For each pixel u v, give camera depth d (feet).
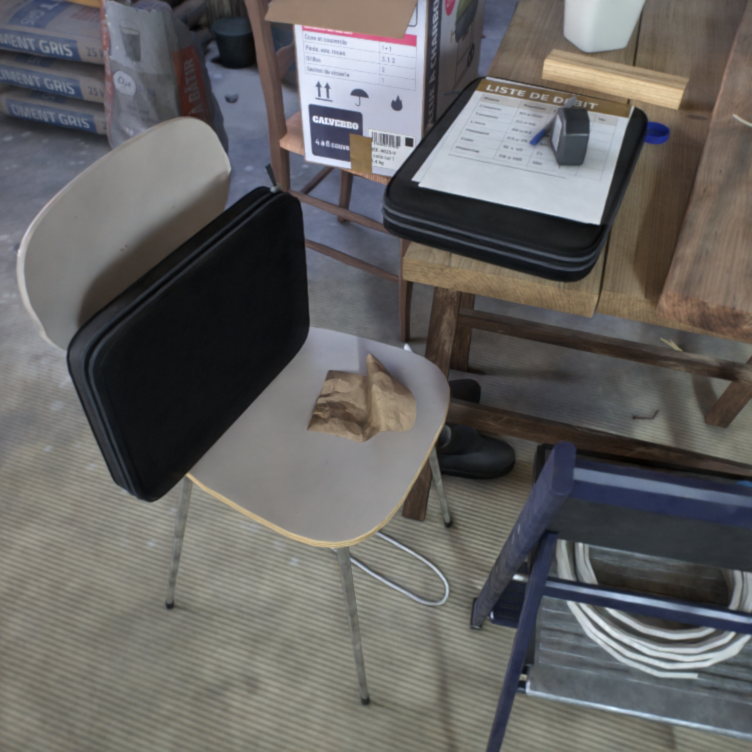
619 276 2.805
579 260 2.655
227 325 3.188
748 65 3.798
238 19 9.515
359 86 4.692
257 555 4.760
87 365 2.637
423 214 2.783
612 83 3.772
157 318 2.751
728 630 2.538
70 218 2.940
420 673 4.262
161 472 3.175
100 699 4.134
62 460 5.251
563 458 1.871
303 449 3.493
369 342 3.995
